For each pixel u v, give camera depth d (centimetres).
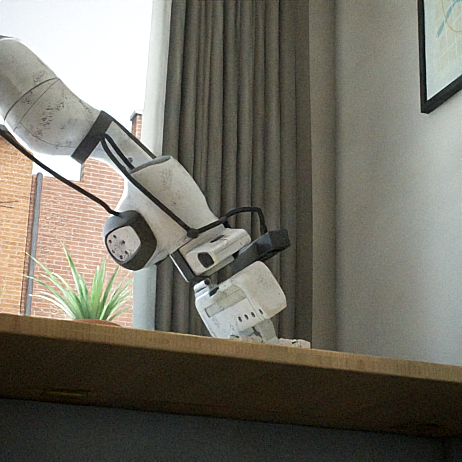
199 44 220.6
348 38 237.1
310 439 155.0
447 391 128.1
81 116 165.8
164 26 217.9
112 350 113.0
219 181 212.3
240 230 153.4
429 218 194.0
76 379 128.6
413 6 210.9
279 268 213.9
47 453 141.6
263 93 223.5
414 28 209.3
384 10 222.5
